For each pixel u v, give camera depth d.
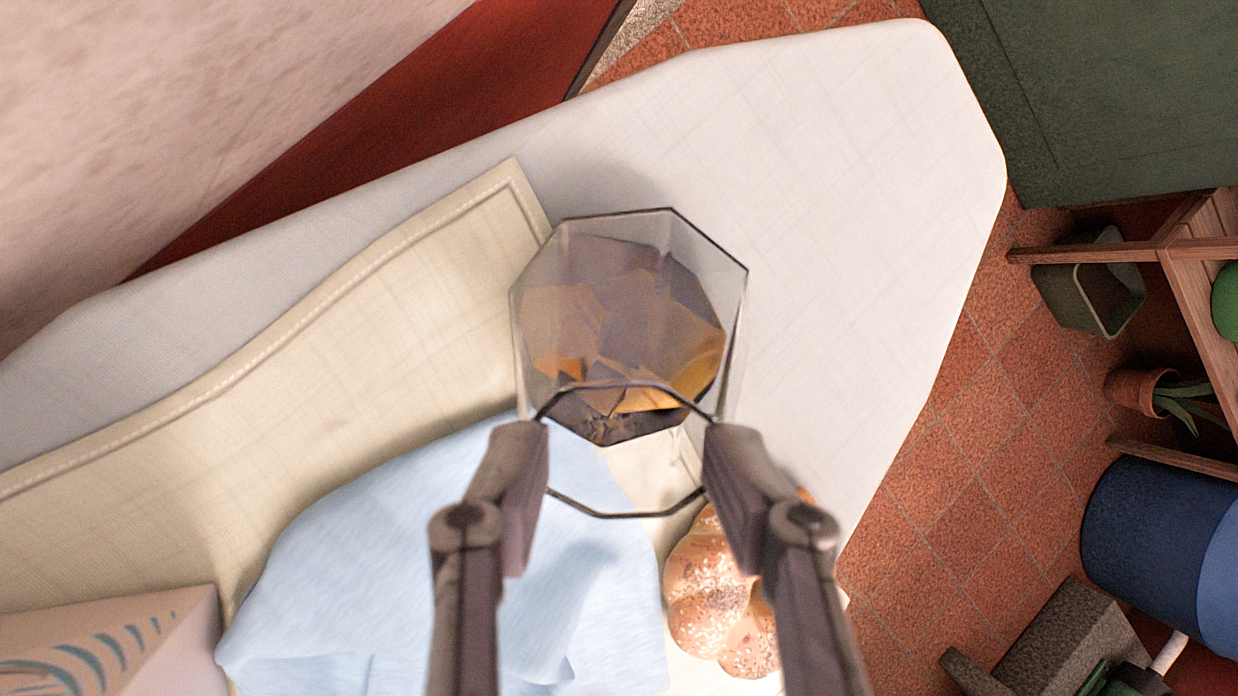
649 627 0.248
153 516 0.181
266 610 0.173
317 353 0.190
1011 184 1.450
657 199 0.224
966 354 1.480
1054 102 1.203
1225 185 1.079
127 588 0.182
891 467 1.447
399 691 0.212
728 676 0.266
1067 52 1.114
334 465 0.197
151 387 0.177
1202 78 0.983
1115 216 1.443
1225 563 1.395
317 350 0.190
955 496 1.538
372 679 0.206
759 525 0.092
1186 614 1.489
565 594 0.215
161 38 0.138
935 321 0.281
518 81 0.472
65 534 0.174
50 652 0.149
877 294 0.267
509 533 0.090
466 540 0.079
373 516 0.185
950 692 1.644
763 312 0.247
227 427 0.185
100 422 0.174
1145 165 1.161
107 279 0.224
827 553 0.083
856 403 0.272
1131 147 1.153
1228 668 1.625
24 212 0.154
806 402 0.262
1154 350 1.653
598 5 0.456
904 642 1.551
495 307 0.207
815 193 0.248
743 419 0.252
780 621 0.077
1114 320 1.497
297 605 0.175
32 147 0.137
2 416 0.166
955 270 0.281
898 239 0.266
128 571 0.181
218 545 0.189
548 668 0.202
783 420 0.259
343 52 0.212
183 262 0.178
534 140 0.205
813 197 0.248
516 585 0.213
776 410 0.257
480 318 0.206
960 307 0.287
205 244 0.264
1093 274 1.482
